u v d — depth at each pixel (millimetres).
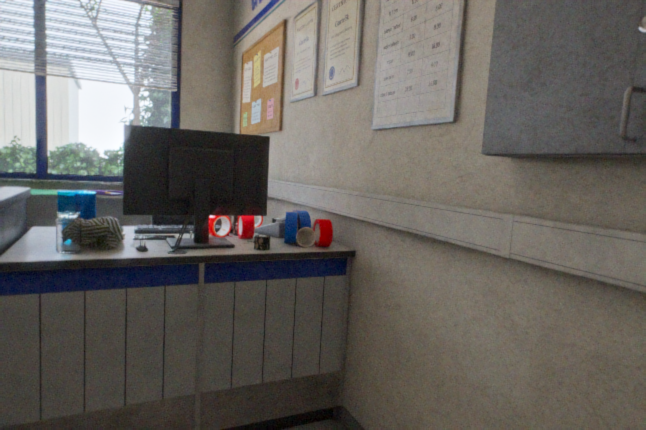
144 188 1624
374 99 1646
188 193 1665
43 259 1345
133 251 1527
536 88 916
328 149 2026
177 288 1540
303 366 1786
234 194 1767
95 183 3334
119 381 1496
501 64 999
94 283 1428
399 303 1517
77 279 1406
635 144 743
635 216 835
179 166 1640
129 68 3382
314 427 1851
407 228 1396
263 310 1685
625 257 804
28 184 3179
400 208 1430
